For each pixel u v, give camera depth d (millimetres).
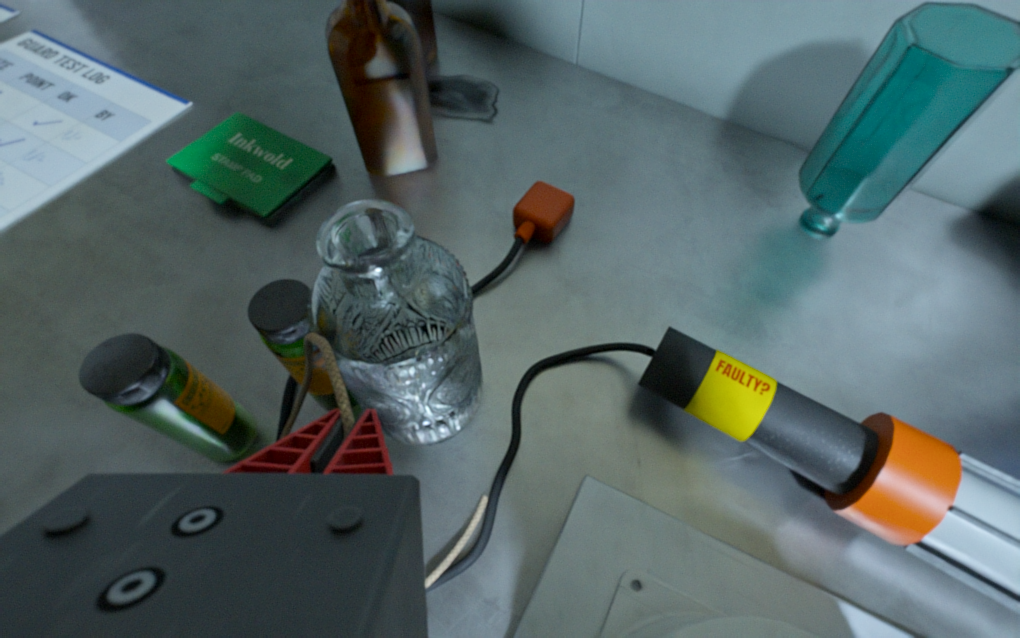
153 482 104
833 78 395
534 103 470
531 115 461
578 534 269
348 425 169
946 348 343
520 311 351
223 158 403
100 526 92
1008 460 304
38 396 312
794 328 349
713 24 412
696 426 311
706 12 408
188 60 494
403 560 94
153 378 219
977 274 376
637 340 341
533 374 322
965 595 266
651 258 378
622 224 395
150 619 74
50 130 434
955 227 401
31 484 285
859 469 253
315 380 268
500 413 312
